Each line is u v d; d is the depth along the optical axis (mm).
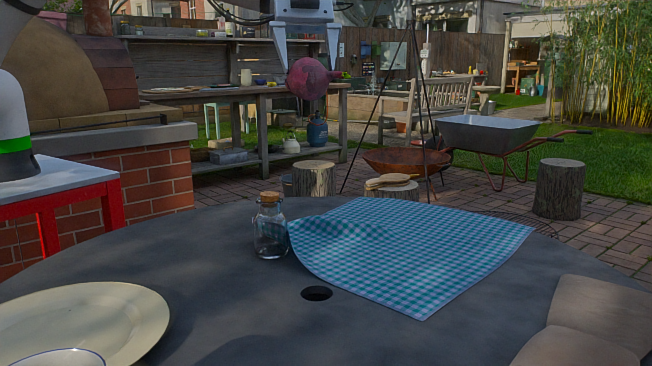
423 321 559
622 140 6599
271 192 737
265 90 4360
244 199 3942
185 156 2256
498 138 3999
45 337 522
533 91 13621
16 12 844
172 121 2274
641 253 2829
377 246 777
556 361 447
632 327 511
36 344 510
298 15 810
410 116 5778
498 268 697
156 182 2185
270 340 523
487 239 804
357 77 9671
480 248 767
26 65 1892
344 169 4982
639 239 3046
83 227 2010
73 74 2030
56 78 1963
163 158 2186
